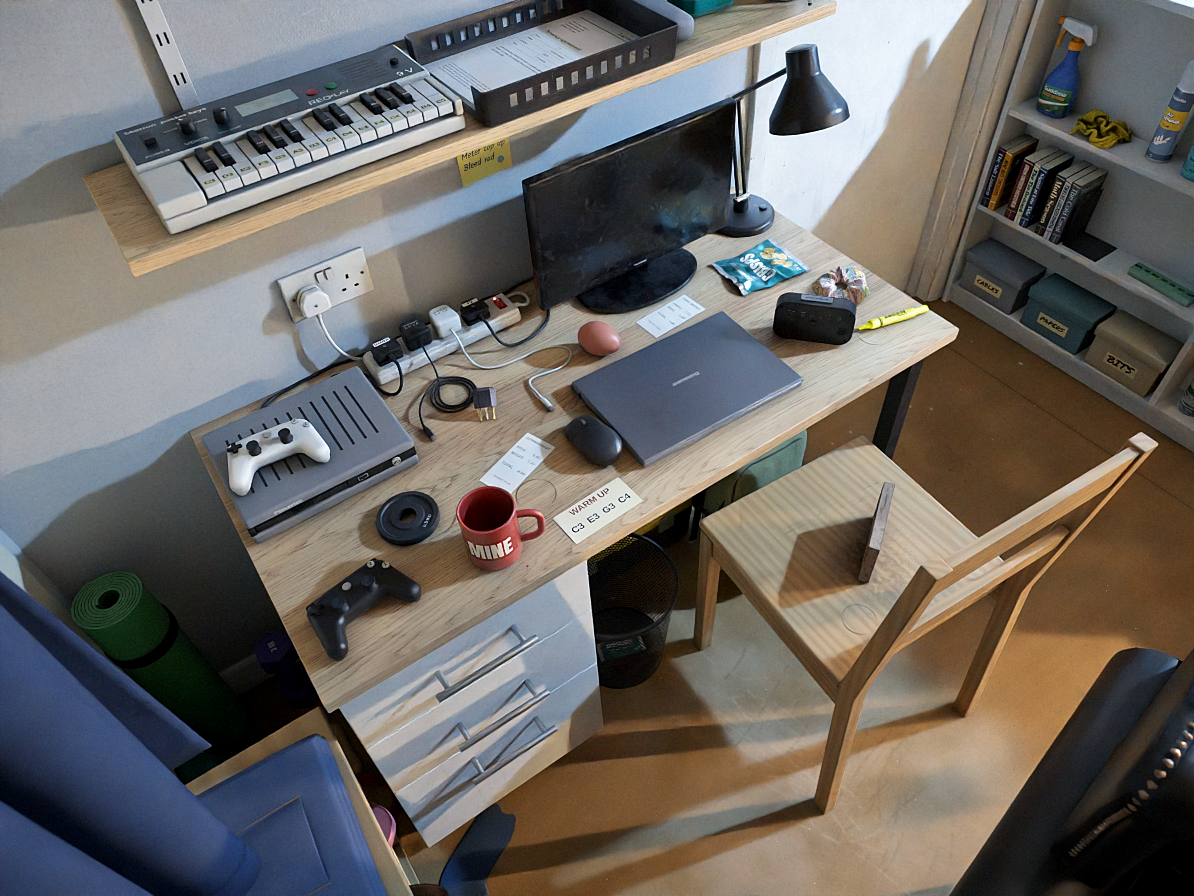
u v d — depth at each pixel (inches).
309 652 44.57
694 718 71.31
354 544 49.07
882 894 61.80
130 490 56.25
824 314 56.55
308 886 40.59
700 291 62.83
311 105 42.31
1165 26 75.27
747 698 72.25
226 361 54.48
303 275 53.45
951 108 88.28
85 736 22.31
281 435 49.56
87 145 42.54
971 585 49.27
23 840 18.88
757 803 66.48
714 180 61.71
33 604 26.09
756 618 77.27
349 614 44.79
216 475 53.15
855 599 57.97
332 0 44.96
